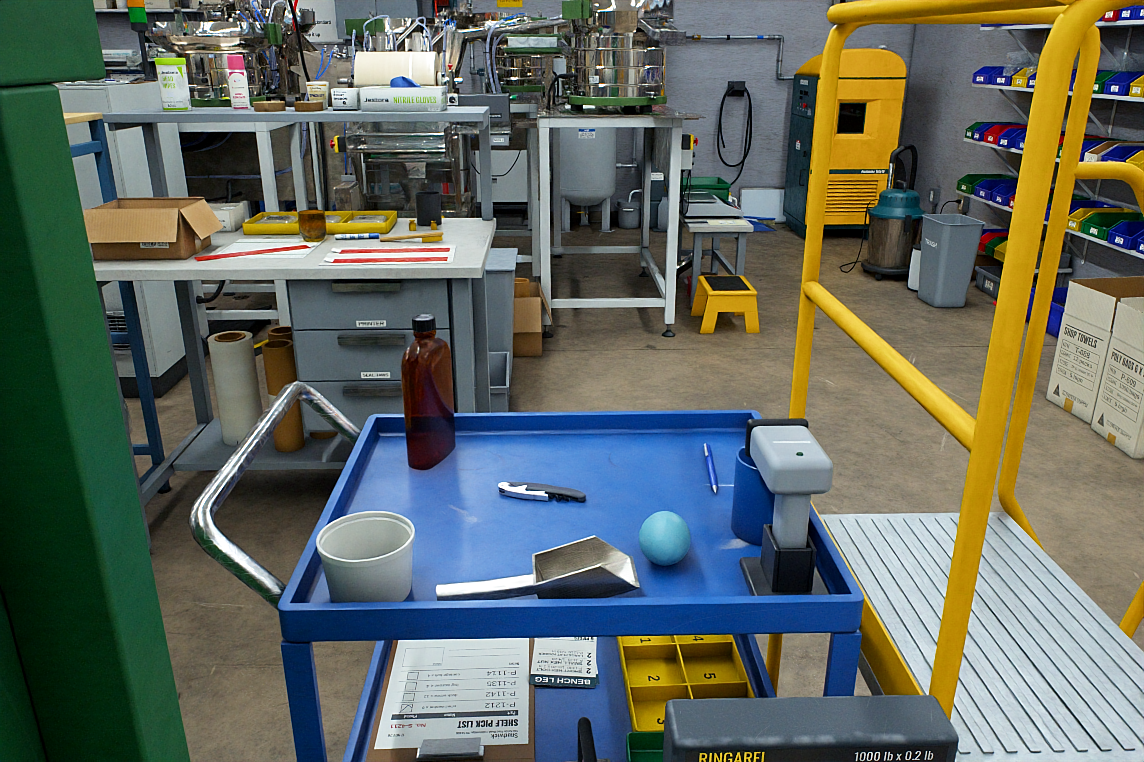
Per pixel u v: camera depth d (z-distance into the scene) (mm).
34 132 475
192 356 3011
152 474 2724
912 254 5452
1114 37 4618
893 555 1320
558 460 1258
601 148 6920
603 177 7011
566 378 4040
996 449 772
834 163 6681
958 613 833
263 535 2744
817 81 6492
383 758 1185
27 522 531
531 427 1345
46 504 527
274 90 4828
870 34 7135
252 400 2896
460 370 2426
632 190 7528
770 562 936
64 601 551
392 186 7146
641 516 1108
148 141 2780
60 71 501
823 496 2976
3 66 448
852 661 915
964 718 995
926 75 6917
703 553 1027
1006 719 998
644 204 5620
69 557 540
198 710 2020
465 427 1342
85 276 525
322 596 947
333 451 2877
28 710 577
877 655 1053
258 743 1924
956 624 837
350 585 901
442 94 2613
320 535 933
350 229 2676
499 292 3728
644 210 5634
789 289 5513
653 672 1345
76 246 516
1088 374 3533
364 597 907
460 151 4756
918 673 1067
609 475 1214
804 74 6795
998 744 962
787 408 3700
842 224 6872
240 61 2627
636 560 1013
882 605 1197
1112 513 2865
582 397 3820
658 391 3885
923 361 4249
